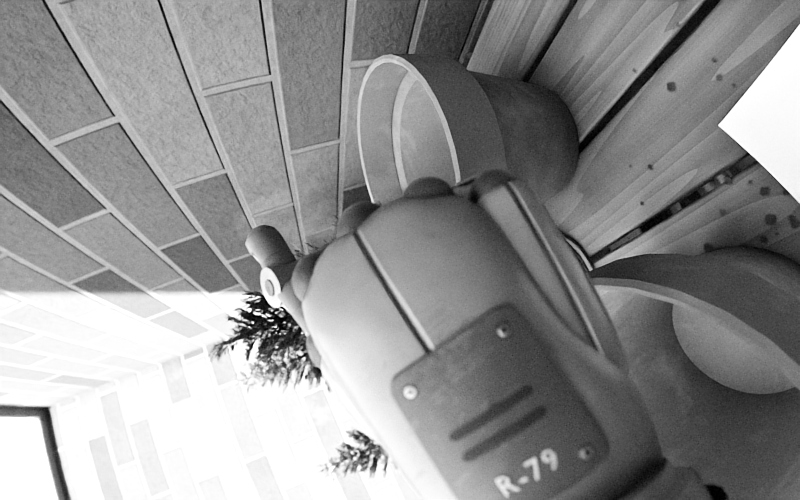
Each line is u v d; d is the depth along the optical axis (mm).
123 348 629
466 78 176
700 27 134
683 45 147
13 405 571
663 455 172
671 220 199
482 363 65
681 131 171
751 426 149
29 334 397
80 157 233
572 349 66
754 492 114
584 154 247
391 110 283
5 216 225
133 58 191
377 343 73
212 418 816
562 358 65
